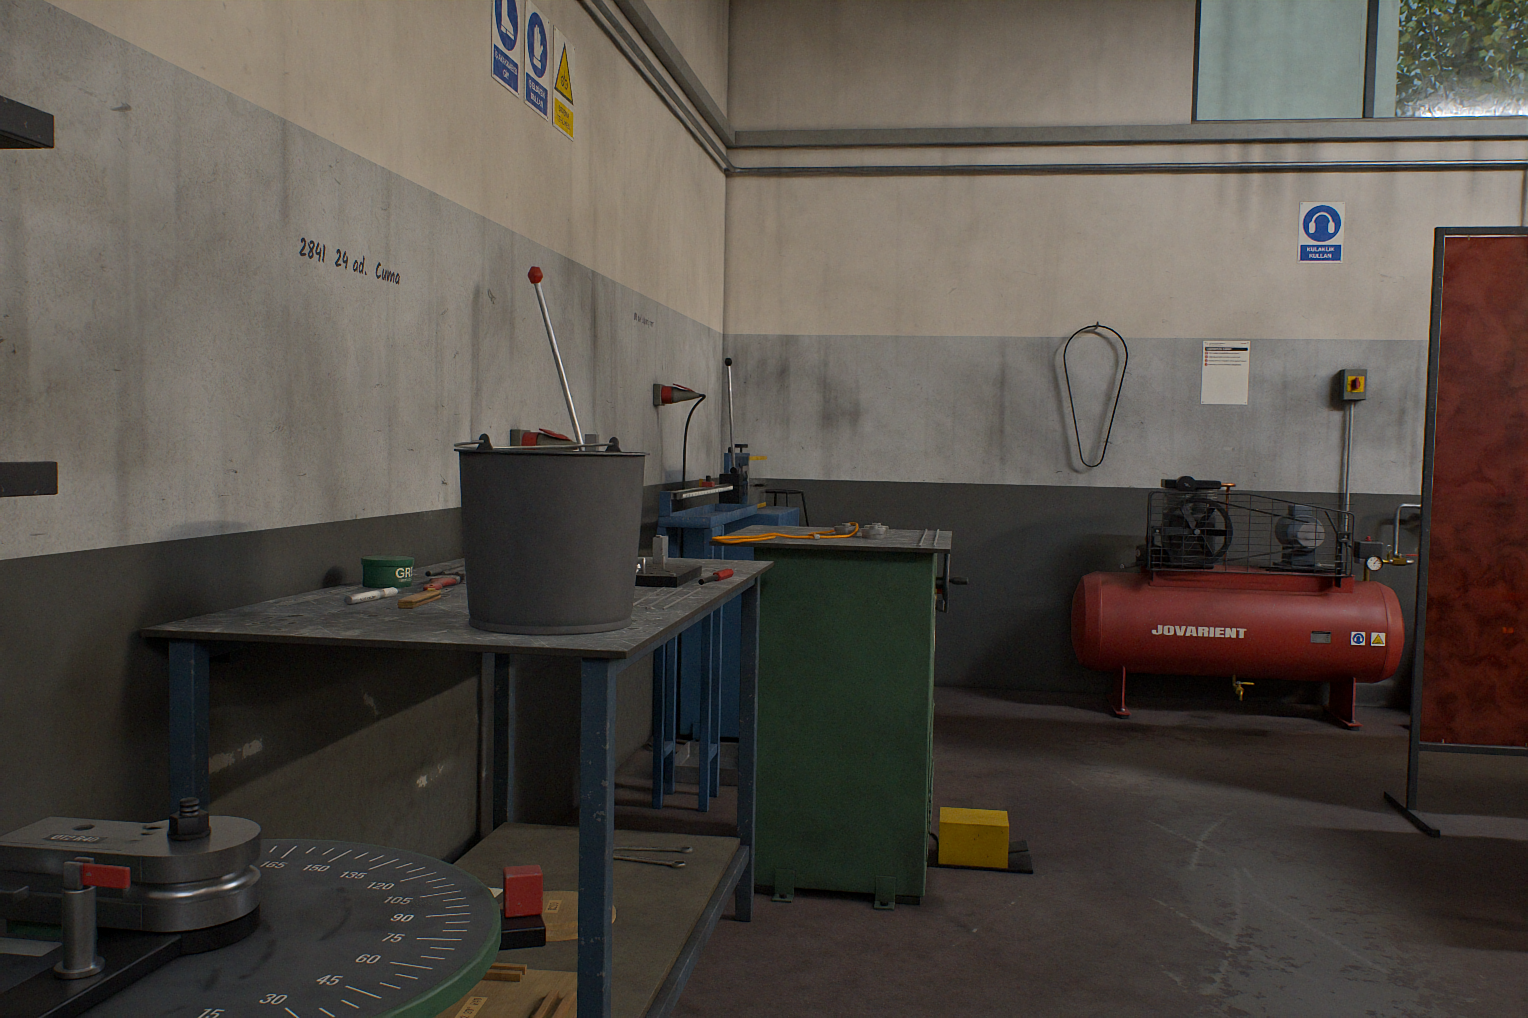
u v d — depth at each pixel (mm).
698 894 2699
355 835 2548
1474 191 5773
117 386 1789
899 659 3217
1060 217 6045
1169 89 5942
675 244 5214
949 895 3320
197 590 1992
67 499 1695
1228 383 5970
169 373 1905
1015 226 6077
